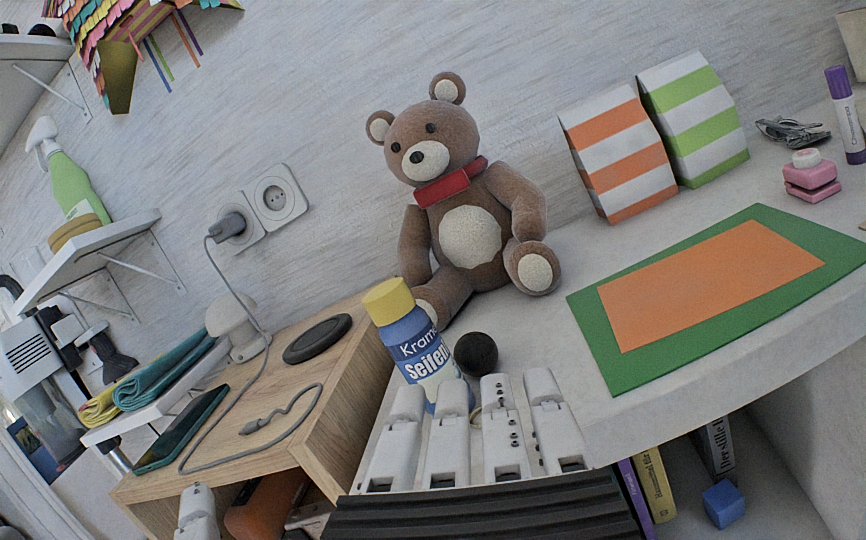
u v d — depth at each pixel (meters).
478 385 0.313
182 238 0.651
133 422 0.509
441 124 0.409
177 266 0.670
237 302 0.572
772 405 0.419
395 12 0.505
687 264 0.299
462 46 0.511
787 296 0.205
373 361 0.427
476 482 0.241
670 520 0.455
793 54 0.441
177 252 0.661
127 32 0.459
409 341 0.265
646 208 0.448
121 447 0.870
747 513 0.396
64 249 0.467
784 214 0.276
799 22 0.424
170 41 0.547
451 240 0.446
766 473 0.424
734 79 0.471
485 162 0.446
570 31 0.487
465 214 0.435
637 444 0.219
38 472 1.412
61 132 0.618
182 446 0.377
